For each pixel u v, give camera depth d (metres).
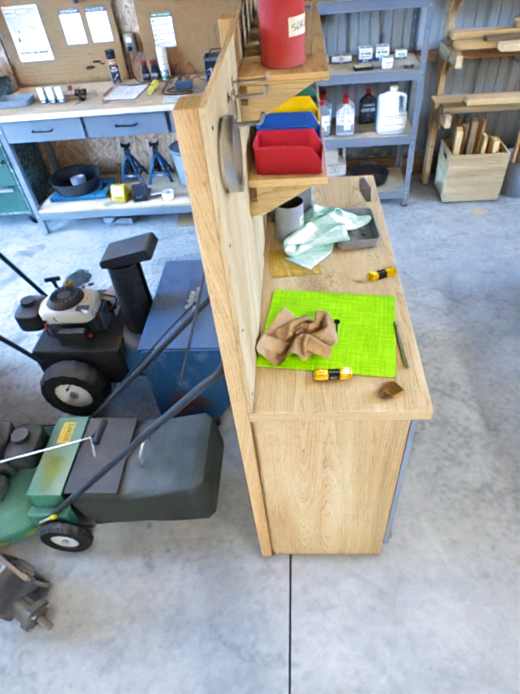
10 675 1.613
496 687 1.490
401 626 1.630
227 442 2.215
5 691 1.581
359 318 1.407
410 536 1.845
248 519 1.944
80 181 3.651
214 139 0.755
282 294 1.512
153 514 1.819
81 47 3.264
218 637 1.649
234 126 0.805
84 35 3.210
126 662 1.616
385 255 1.624
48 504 1.802
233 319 0.977
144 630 1.682
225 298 0.939
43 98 3.119
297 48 1.046
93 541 1.926
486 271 2.957
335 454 1.332
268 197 1.245
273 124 1.350
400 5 2.703
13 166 3.296
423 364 2.460
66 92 3.286
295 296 1.500
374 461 1.350
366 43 3.322
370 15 3.209
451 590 1.698
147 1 3.064
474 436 2.137
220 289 0.924
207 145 0.728
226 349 1.039
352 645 1.602
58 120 3.067
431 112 3.440
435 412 2.245
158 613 1.718
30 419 2.398
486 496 1.935
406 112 3.167
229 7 3.070
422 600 1.683
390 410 1.171
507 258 3.034
